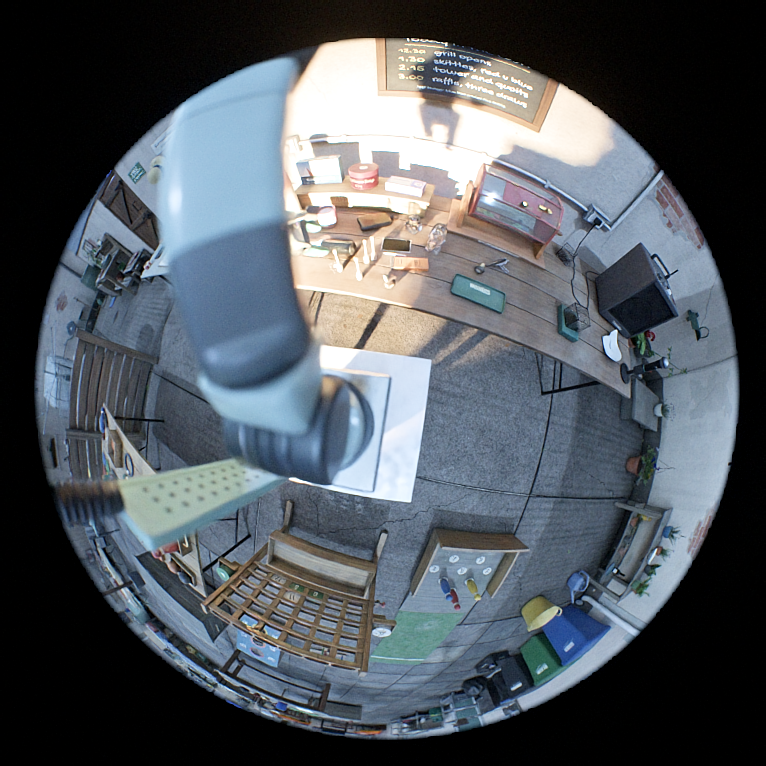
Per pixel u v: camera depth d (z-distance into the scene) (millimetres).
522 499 1278
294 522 1276
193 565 535
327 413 179
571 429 1338
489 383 1392
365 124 443
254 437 171
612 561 833
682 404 703
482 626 1080
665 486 700
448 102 253
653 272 278
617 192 243
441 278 695
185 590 795
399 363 624
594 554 1131
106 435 616
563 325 640
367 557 1238
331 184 666
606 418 1339
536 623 861
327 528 1272
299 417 148
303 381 144
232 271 82
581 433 1330
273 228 81
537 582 1141
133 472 592
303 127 433
